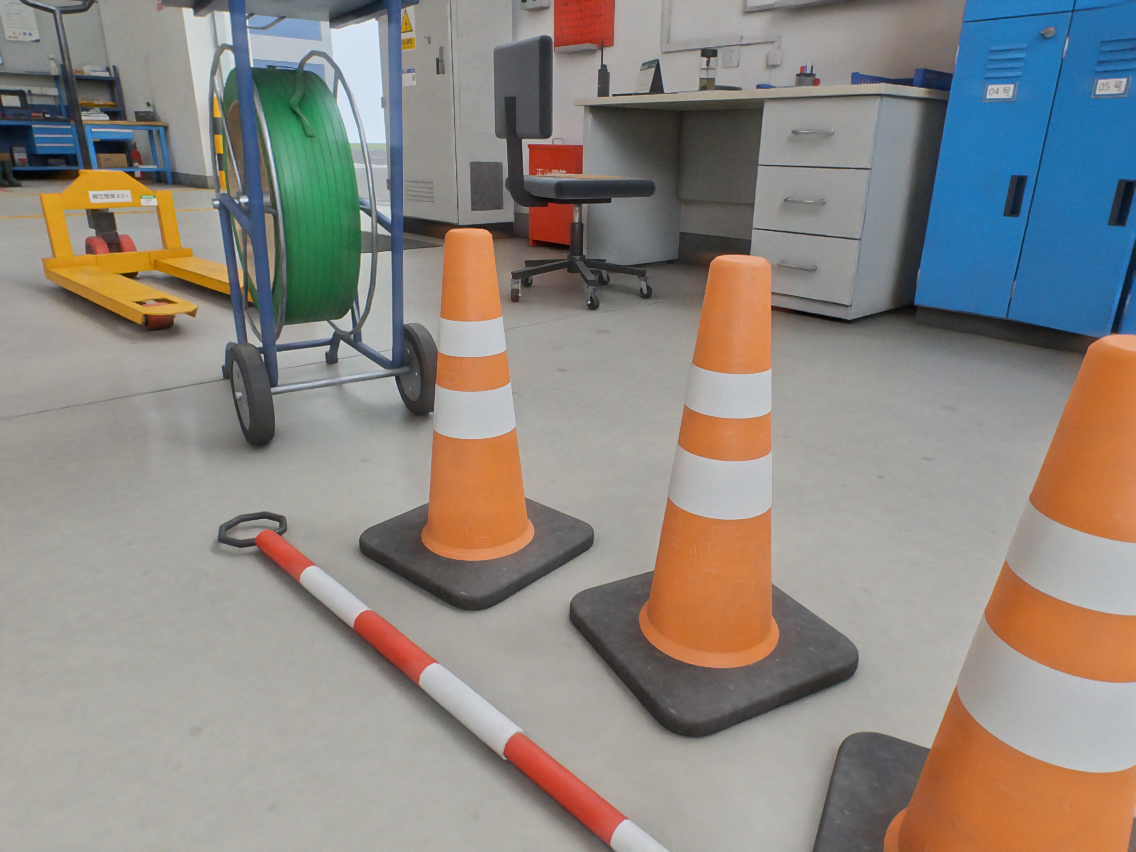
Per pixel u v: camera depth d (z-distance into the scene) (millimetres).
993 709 513
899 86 2329
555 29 4200
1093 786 487
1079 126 2084
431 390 1584
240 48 1209
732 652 847
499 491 1047
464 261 958
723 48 3461
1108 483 446
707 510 808
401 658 843
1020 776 503
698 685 813
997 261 2333
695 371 795
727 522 807
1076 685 474
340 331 1778
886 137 2397
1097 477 450
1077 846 499
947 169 2382
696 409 796
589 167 3330
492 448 1027
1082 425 456
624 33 3871
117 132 9441
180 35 8734
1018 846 512
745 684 815
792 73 3237
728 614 834
